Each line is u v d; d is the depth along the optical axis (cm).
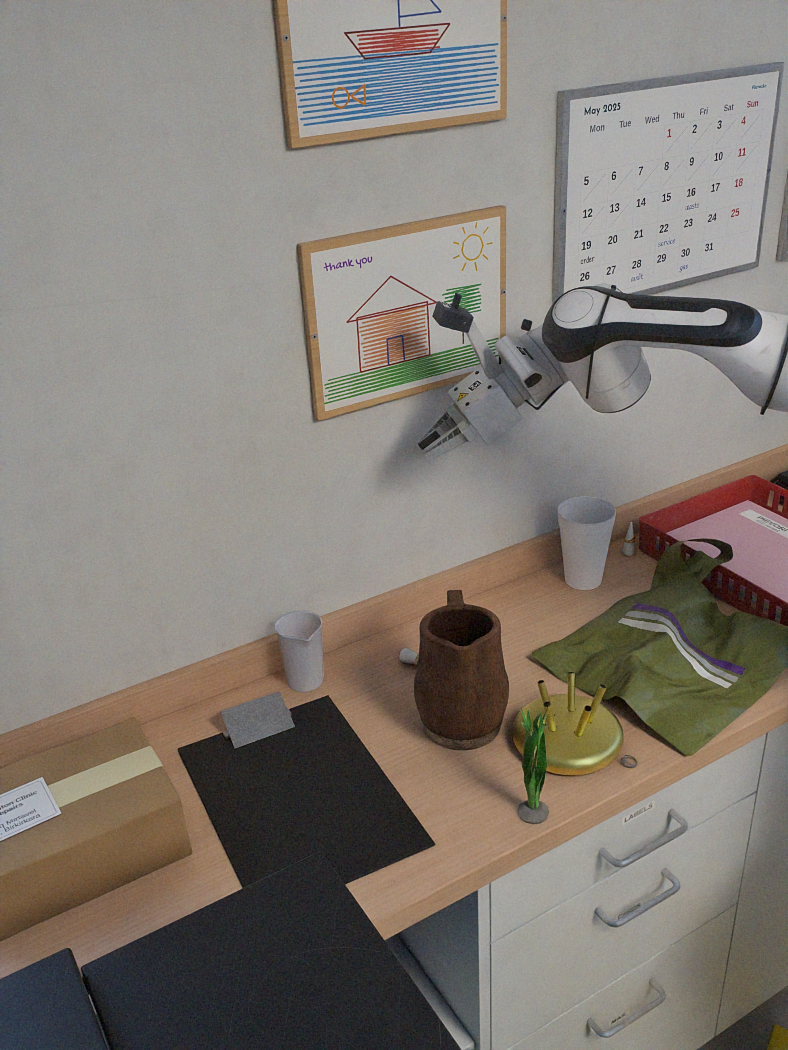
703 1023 178.6
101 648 138.5
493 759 135.4
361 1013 80.1
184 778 135.1
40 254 113.5
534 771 124.7
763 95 158.5
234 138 119.5
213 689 149.2
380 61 123.6
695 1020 176.2
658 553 175.6
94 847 115.0
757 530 178.0
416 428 151.4
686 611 157.6
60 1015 78.0
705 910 160.8
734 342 112.9
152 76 112.0
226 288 126.7
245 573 145.9
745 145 160.9
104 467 127.9
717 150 158.2
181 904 117.0
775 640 150.1
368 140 128.5
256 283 128.5
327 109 122.5
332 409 140.5
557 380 134.7
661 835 143.9
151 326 123.6
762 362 113.0
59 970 81.6
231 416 134.4
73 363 120.5
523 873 129.4
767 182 166.9
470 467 160.2
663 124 150.5
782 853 167.1
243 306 128.8
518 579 173.8
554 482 171.5
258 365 133.4
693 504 183.5
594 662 149.6
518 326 153.6
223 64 115.5
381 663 155.0
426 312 142.1
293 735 141.0
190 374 128.9
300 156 124.7
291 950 85.5
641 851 135.9
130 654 141.3
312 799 130.1
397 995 81.4
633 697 139.5
